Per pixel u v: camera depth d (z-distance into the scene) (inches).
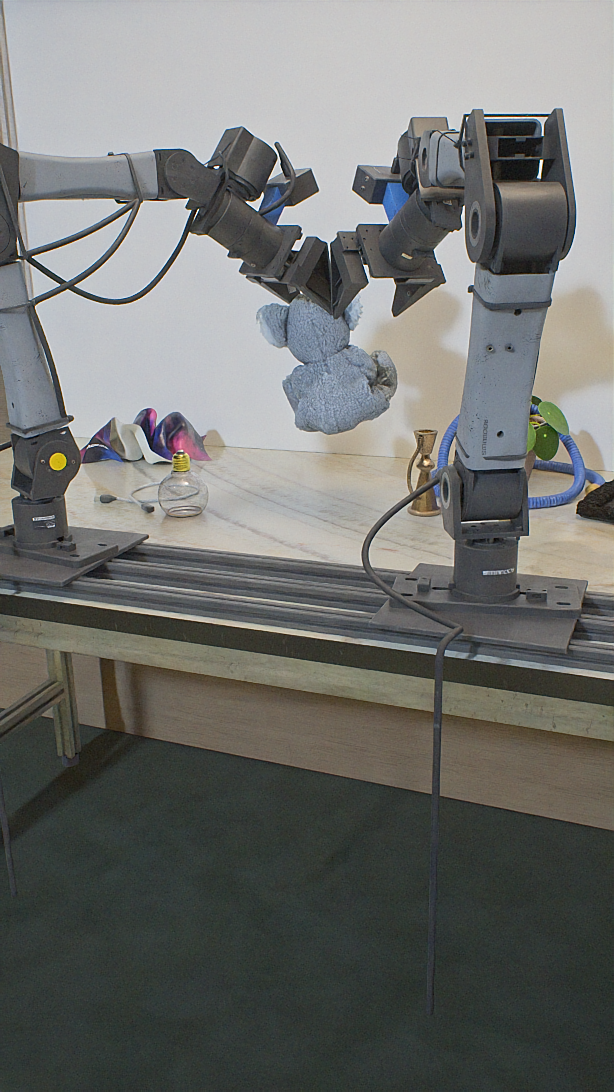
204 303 70.58
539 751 76.46
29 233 74.46
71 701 86.13
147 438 71.73
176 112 67.03
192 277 70.32
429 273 45.93
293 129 64.28
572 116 57.69
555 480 60.99
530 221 30.40
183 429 68.70
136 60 67.01
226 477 63.71
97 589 41.52
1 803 44.05
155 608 40.63
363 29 60.72
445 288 63.60
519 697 35.37
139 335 73.45
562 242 30.90
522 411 34.90
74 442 44.41
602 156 57.72
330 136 63.49
